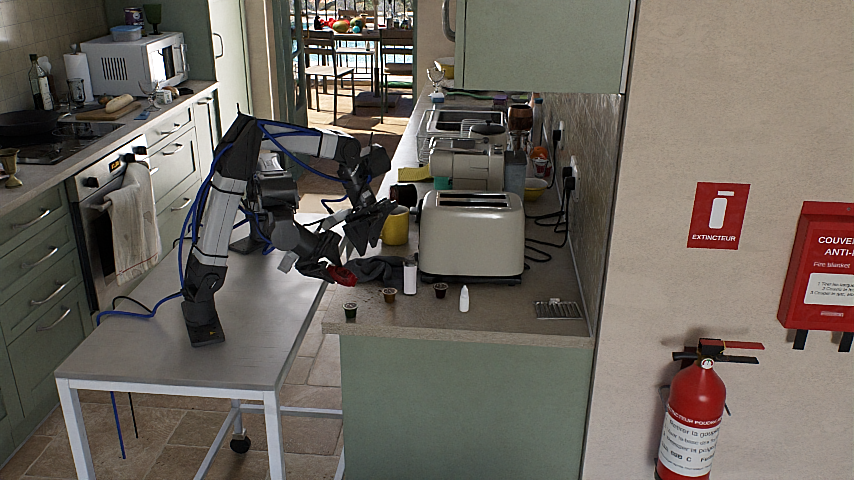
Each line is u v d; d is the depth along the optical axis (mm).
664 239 1483
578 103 2066
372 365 1707
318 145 1603
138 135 3236
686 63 1343
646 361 1600
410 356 1688
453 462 1798
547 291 1822
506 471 1793
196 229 1576
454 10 4465
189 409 2856
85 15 3850
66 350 2807
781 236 1457
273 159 1635
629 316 1560
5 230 2416
